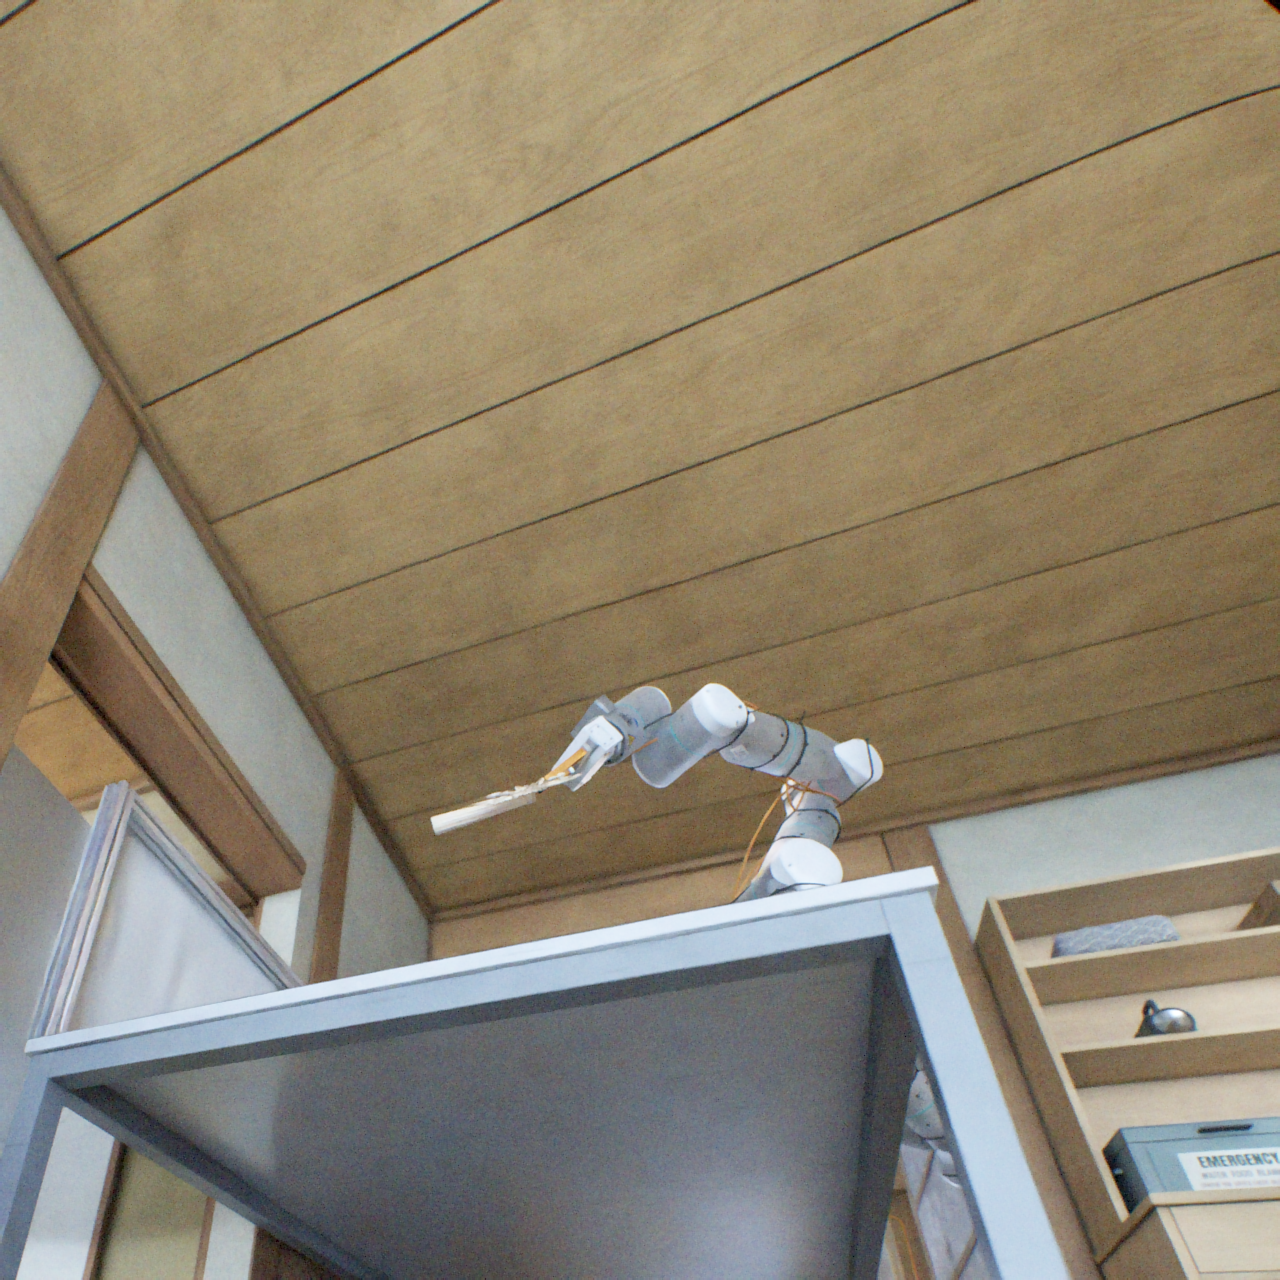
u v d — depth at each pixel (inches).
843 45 62.44
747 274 73.27
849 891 39.09
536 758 118.95
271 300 76.24
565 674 107.33
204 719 87.92
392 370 80.31
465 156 67.95
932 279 73.13
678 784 121.59
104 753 131.53
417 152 67.89
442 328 77.37
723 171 68.07
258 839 96.13
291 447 86.39
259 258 73.82
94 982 63.24
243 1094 58.93
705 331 76.69
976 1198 31.37
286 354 79.63
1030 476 85.60
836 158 67.26
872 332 76.30
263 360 80.12
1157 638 99.51
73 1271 90.79
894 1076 48.54
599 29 62.25
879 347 77.19
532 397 81.64
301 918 101.76
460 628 102.67
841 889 39.29
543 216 70.72
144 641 79.14
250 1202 73.20
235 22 62.77
